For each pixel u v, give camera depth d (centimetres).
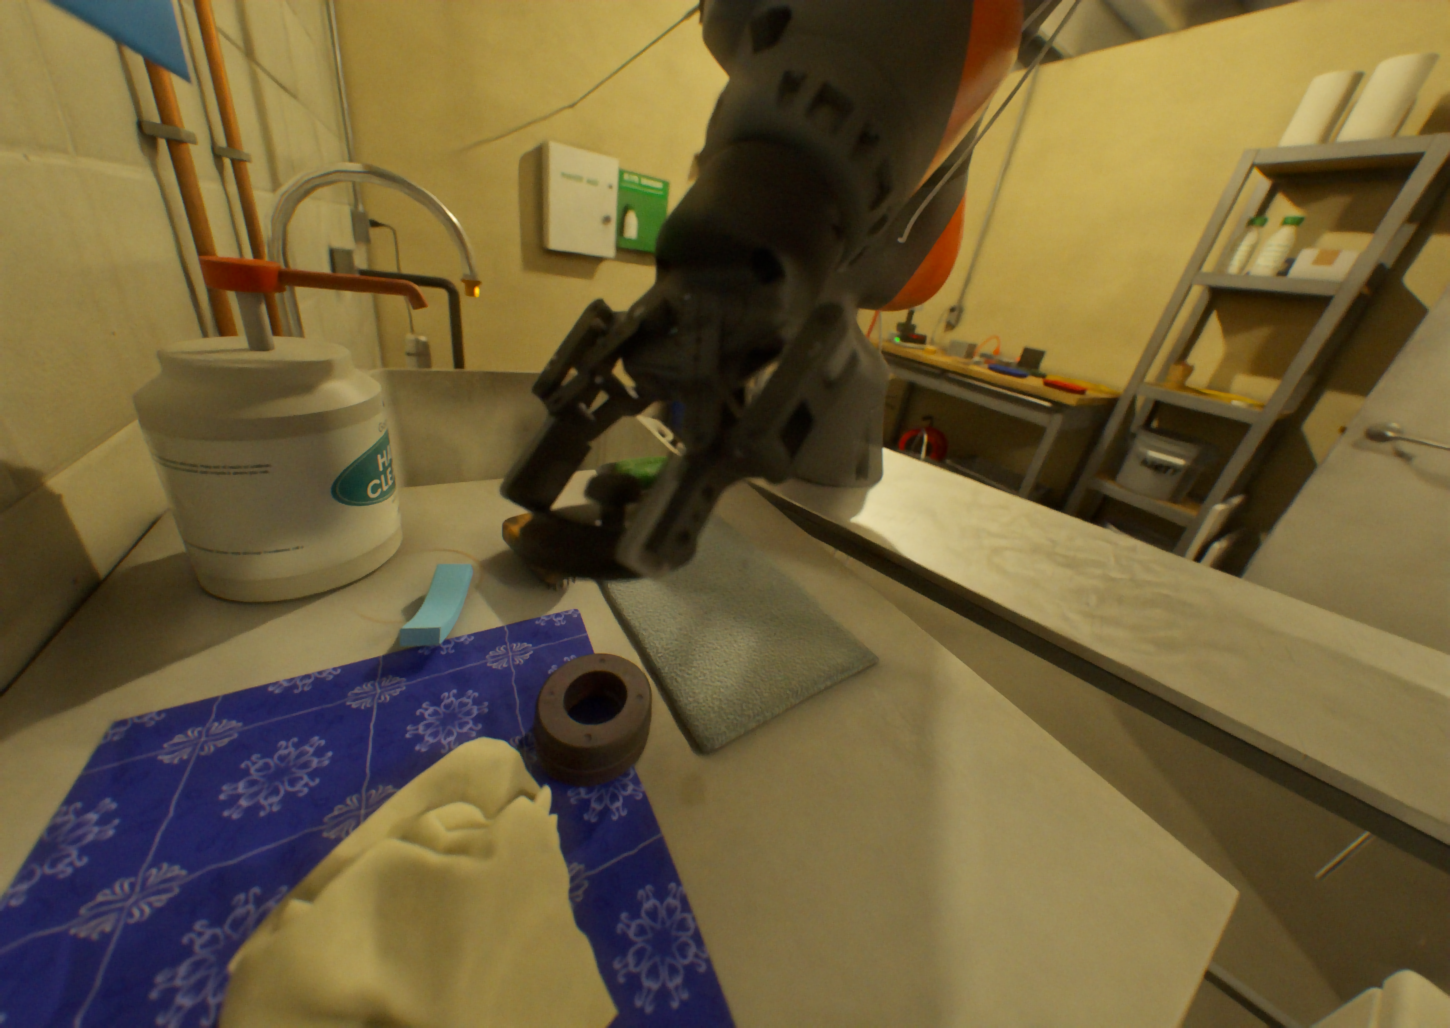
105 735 24.8
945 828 27.0
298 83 107.5
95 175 38.2
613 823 24.6
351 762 25.4
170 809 22.3
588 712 30.2
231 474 30.0
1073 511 208.6
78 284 35.2
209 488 30.1
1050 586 56.8
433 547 43.2
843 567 50.4
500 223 214.9
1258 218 162.2
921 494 77.4
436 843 19.7
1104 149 215.0
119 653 29.2
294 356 32.7
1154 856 27.3
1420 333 133.1
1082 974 21.8
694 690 32.0
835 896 23.2
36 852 20.3
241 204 64.3
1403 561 142.1
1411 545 140.5
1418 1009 22.5
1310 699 44.9
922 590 57.6
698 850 24.1
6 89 30.7
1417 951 101.3
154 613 32.3
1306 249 152.8
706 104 238.7
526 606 38.1
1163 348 203.0
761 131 18.6
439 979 15.8
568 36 199.9
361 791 24.2
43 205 32.6
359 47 171.1
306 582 34.9
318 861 21.4
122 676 27.9
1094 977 21.8
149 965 17.8
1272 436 175.3
